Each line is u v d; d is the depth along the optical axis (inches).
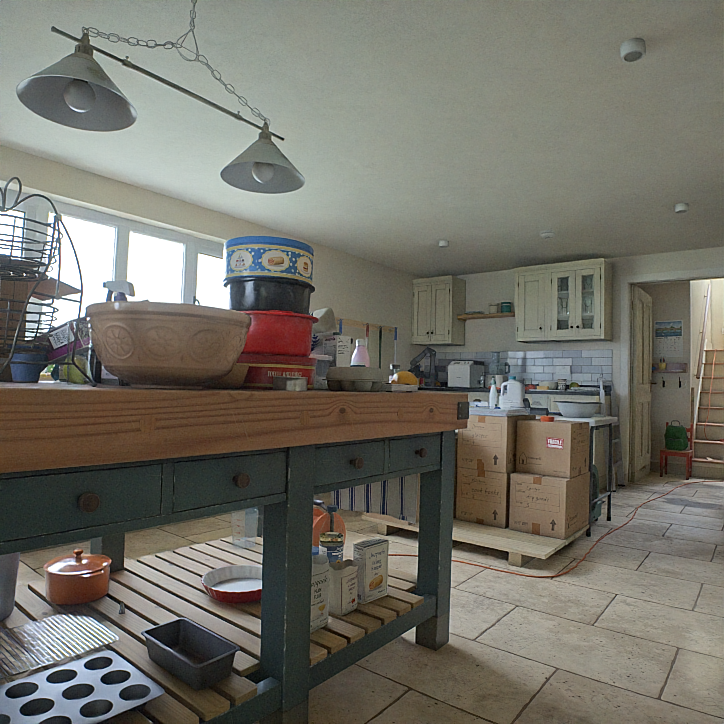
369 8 72.06
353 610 65.12
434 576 71.78
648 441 227.08
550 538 114.89
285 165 69.22
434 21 74.36
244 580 72.27
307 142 115.14
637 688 61.62
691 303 231.67
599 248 193.17
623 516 150.82
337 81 90.88
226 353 42.08
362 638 58.84
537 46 78.95
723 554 114.55
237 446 43.43
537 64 83.59
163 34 78.22
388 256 217.08
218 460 43.83
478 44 79.23
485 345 239.54
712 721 54.50
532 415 134.88
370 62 85.01
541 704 58.65
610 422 140.74
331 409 52.46
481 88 91.53
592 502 131.45
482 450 126.51
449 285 237.61
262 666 50.93
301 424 49.21
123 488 37.36
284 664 49.12
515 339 217.13
